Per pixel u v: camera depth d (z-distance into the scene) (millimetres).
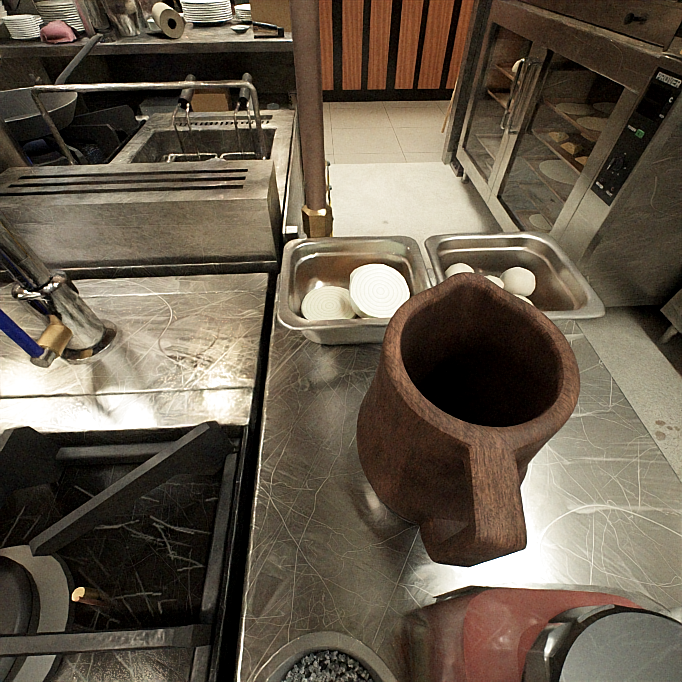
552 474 319
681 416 1344
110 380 386
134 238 482
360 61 3565
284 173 717
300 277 453
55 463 347
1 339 425
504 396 260
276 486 312
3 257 307
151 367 398
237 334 430
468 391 300
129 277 533
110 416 357
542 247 454
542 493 308
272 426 350
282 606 256
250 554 278
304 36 316
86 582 296
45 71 1680
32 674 252
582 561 274
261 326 440
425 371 297
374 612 254
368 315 371
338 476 318
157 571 302
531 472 320
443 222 2245
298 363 401
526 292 439
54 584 288
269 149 926
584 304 378
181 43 1616
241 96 866
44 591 283
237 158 924
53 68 1730
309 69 336
